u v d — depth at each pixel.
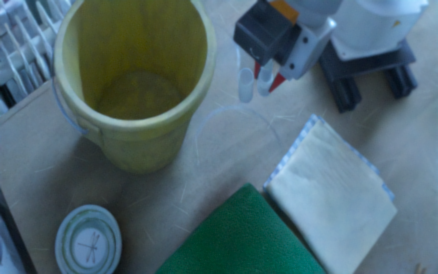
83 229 0.482
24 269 0.499
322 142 0.504
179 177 0.508
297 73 0.369
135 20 0.472
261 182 0.499
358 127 0.518
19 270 0.472
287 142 0.516
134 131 0.352
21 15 1.230
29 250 0.485
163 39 0.486
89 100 0.496
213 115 0.537
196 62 0.440
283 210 0.477
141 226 0.488
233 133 0.526
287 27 0.305
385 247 0.457
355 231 0.458
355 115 0.525
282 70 0.400
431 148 0.500
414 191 0.480
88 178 0.515
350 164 0.490
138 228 0.487
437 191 0.477
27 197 0.511
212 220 0.429
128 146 0.410
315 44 0.340
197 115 0.539
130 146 0.409
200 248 0.420
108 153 0.472
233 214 0.431
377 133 0.513
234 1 0.610
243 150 0.516
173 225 0.486
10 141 0.542
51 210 0.502
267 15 0.311
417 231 0.461
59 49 0.389
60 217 0.498
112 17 0.459
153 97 0.539
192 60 0.453
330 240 0.456
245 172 0.505
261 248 0.414
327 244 0.453
